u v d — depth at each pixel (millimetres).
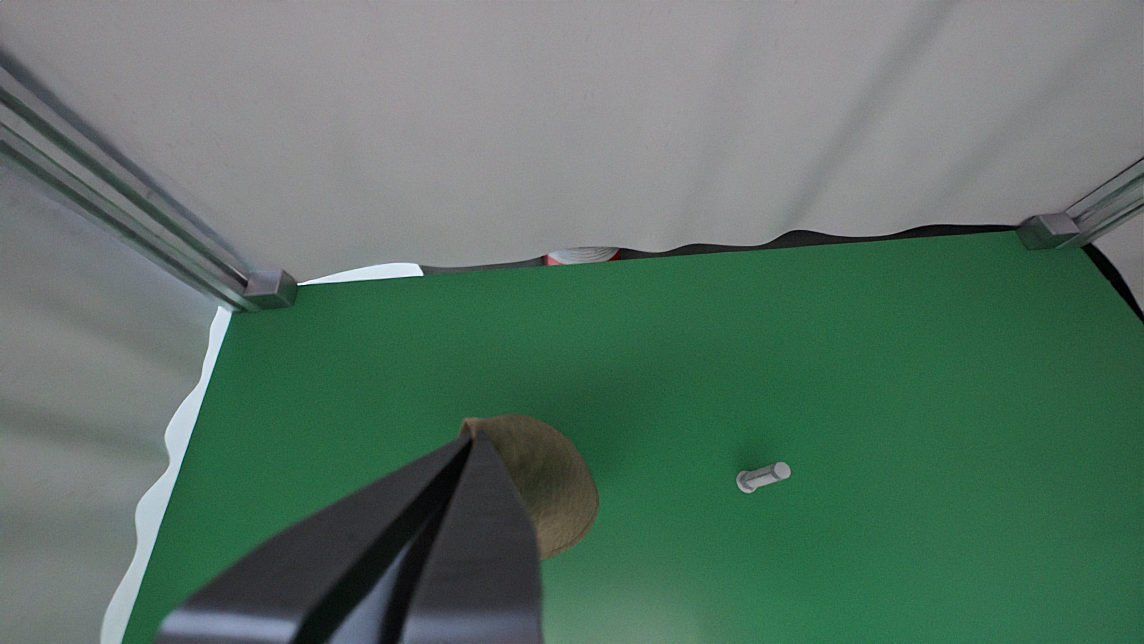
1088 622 383
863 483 438
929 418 471
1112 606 389
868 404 479
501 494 91
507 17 307
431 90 345
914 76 397
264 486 434
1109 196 527
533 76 352
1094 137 476
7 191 334
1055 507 429
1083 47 373
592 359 503
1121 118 455
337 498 429
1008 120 437
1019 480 441
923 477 442
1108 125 462
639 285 553
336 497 429
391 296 543
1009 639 377
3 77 294
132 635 375
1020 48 368
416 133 379
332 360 500
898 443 458
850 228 580
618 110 394
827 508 427
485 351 507
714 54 345
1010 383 491
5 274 327
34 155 313
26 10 271
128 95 325
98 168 355
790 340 516
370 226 498
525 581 65
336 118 366
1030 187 543
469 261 557
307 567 68
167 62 313
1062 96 428
